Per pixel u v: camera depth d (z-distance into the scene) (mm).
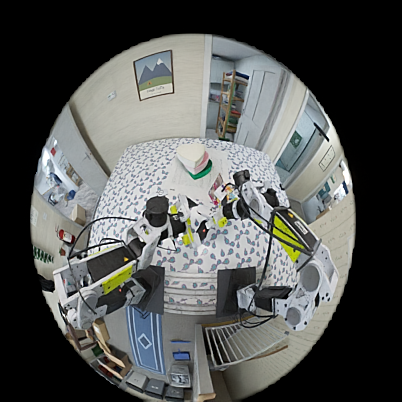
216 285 460
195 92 519
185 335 915
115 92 298
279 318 534
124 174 717
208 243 535
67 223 758
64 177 1039
